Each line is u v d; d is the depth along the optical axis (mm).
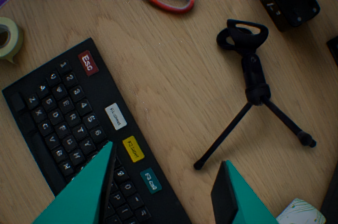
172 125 414
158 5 407
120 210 384
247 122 423
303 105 430
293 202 401
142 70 413
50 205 96
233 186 128
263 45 428
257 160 423
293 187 426
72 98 382
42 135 386
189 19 420
